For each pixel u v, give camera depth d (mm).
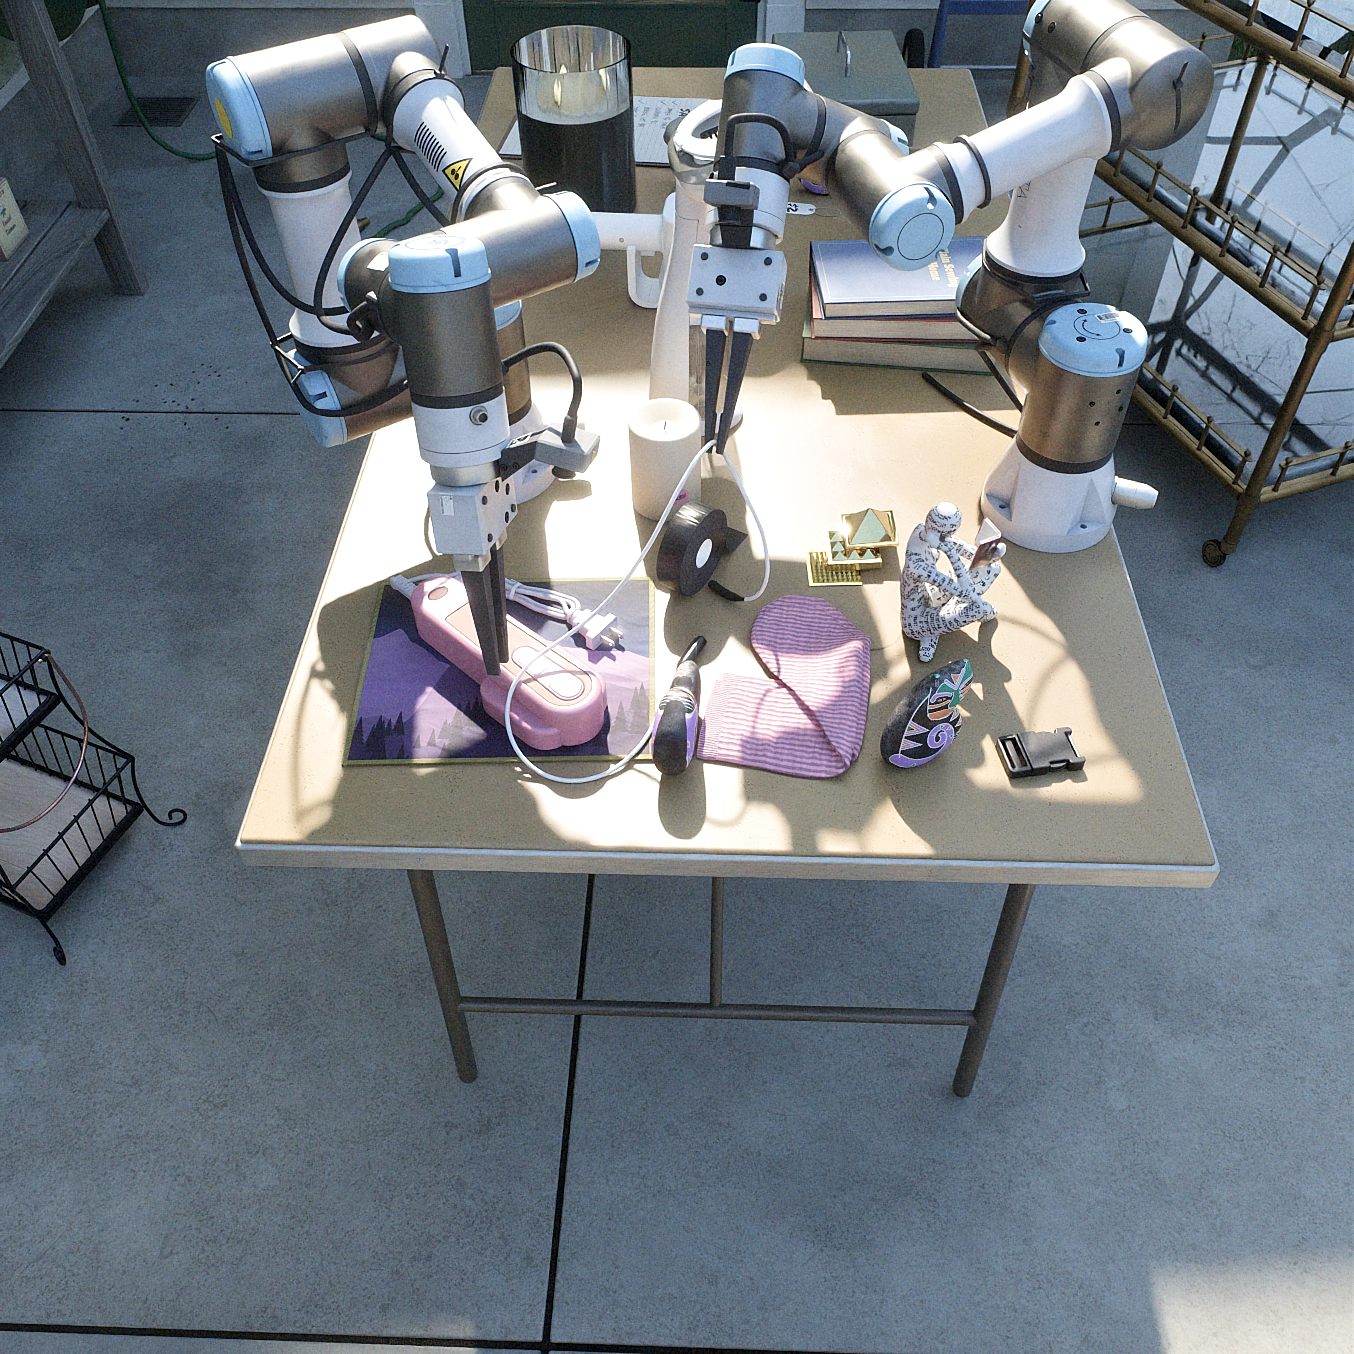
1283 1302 1390
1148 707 1025
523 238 850
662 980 1671
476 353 773
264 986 1671
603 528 1187
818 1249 1434
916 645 1077
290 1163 1508
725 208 887
